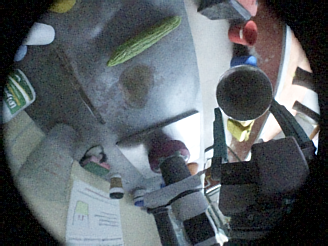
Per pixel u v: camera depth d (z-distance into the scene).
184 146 0.381
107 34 0.176
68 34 0.146
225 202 0.054
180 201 0.243
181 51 0.239
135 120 0.318
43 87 0.181
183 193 0.250
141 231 0.472
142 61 0.231
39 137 0.223
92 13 0.139
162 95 0.296
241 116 0.138
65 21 0.127
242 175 0.061
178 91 0.302
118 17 0.161
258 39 0.770
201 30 0.835
